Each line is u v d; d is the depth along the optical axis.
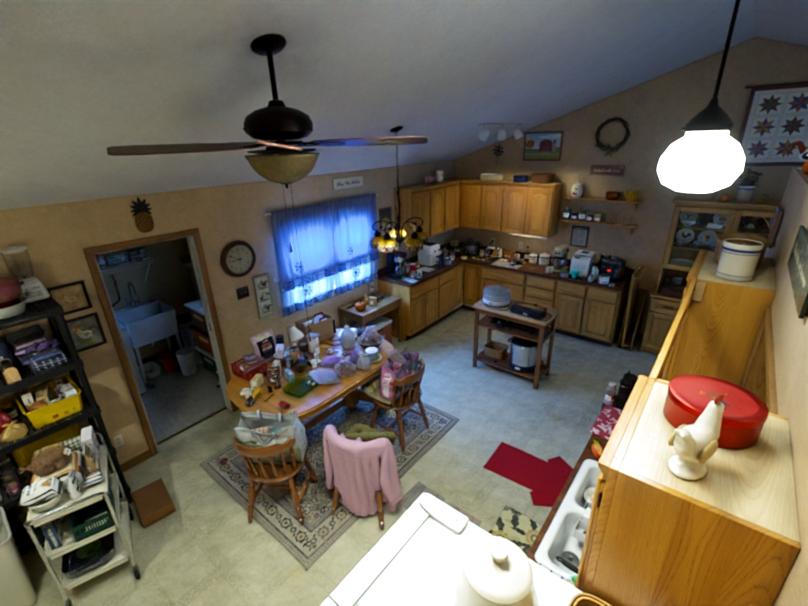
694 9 2.810
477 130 4.886
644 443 0.938
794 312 1.278
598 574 0.983
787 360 1.189
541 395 4.646
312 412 3.370
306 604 2.630
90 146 2.172
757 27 3.797
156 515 3.225
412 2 1.691
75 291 3.169
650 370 5.058
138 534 3.143
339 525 3.152
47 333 3.100
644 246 5.450
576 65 3.340
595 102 5.300
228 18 1.448
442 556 1.102
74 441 2.920
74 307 3.187
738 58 4.336
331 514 3.234
